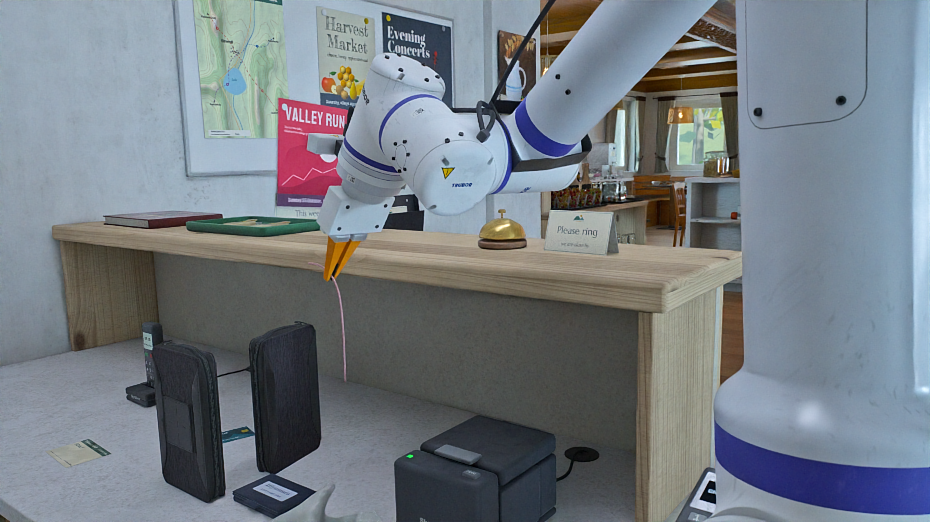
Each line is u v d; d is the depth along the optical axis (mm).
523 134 841
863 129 370
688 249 1158
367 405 1454
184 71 2150
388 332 1523
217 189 2286
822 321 390
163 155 2129
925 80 367
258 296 1790
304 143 2536
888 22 363
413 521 897
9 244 1813
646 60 719
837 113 375
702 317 1033
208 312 1940
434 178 778
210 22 2205
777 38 392
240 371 1696
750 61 414
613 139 11710
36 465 1192
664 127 12686
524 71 3560
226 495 1072
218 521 994
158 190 2125
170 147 2145
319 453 1220
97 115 1965
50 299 1902
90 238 1748
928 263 376
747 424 413
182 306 2017
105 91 1977
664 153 12761
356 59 2713
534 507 935
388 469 1151
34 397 1544
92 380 1659
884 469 366
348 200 949
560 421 1284
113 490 1095
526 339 1305
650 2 666
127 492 1088
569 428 1274
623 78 739
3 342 1819
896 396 380
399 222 2839
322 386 1582
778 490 398
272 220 1729
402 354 1506
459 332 1401
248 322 1832
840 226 380
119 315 2005
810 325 394
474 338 1380
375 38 2788
